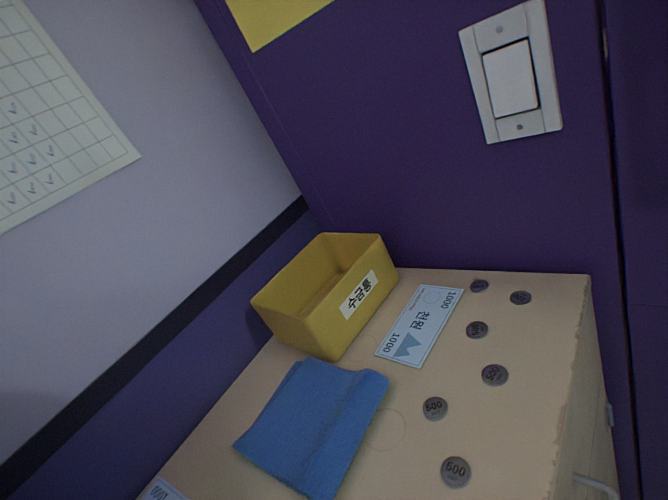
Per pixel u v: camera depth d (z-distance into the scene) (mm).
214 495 400
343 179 568
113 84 438
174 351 489
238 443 414
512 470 297
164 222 482
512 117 369
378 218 582
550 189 404
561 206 410
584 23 301
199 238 518
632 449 612
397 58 402
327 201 623
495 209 458
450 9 345
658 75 300
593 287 454
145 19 466
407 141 463
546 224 434
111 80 437
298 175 620
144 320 463
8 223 367
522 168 406
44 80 389
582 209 400
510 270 507
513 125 373
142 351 457
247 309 575
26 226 379
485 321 432
